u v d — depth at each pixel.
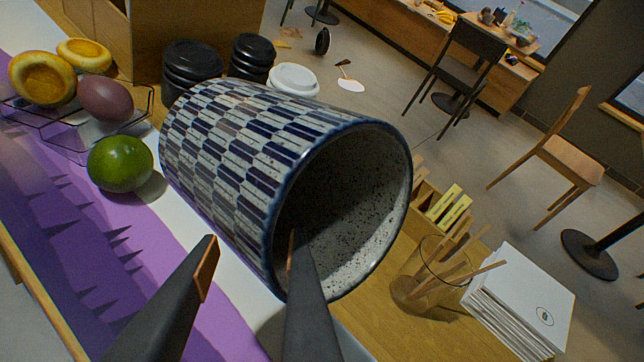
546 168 3.081
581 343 1.782
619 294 2.174
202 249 0.139
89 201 0.426
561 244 2.339
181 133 0.168
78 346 0.325
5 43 0.566
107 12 0.561
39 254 0.366
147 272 0.390
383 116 2.733
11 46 0.565
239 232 0.128
